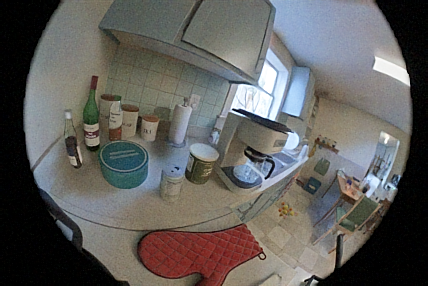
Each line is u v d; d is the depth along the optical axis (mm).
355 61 460
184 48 376
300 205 1197
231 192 382
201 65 657
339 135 1507
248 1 403
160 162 417
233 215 266
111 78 442
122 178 199
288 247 441
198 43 378
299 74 1230
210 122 903
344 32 323
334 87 1263
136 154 300
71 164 103
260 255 112
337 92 1320
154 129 543
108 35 242
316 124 2090
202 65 650
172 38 337
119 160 231
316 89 1829
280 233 689
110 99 376
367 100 675
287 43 1056
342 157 1308
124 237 74
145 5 221
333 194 1161
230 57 467
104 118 374
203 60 540
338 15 233
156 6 246
